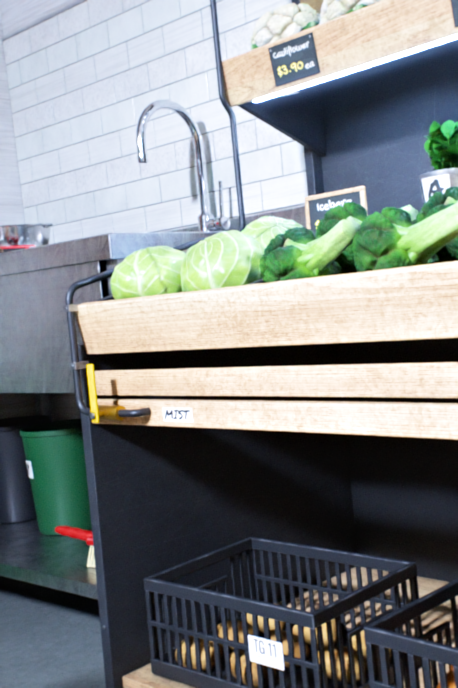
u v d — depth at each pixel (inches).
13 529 96.85
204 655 62.24
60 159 110.68
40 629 88.89
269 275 50.44
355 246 46.63
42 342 74.87
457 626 57.08
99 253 68.07
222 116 91.25
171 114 96.39
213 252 54.45
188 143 95.04
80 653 81.57
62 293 72.25
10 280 77.19
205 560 67.69
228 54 89.85
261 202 88.78
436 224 44.65
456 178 66.75
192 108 94.08
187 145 95.17
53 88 110.08
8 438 98.51
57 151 110.91
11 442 98.62
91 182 107.00
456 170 66.62
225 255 54.00
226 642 58.63
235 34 88.96
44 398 115.72
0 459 98.84
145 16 97.57
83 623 89.15
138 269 58.75
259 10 86.57
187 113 89.98
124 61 100.65
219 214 92.94
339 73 67.78
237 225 90.82
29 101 113.75
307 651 61.94
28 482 99.70
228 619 69.48
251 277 54.23
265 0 85.95
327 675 59.12
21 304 76.43
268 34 70.83
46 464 90.95
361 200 69.43
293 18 70.69
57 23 108.18
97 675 76.36
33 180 115.04
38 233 102.13
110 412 59.14
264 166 88.03
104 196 105.60
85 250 69.22
